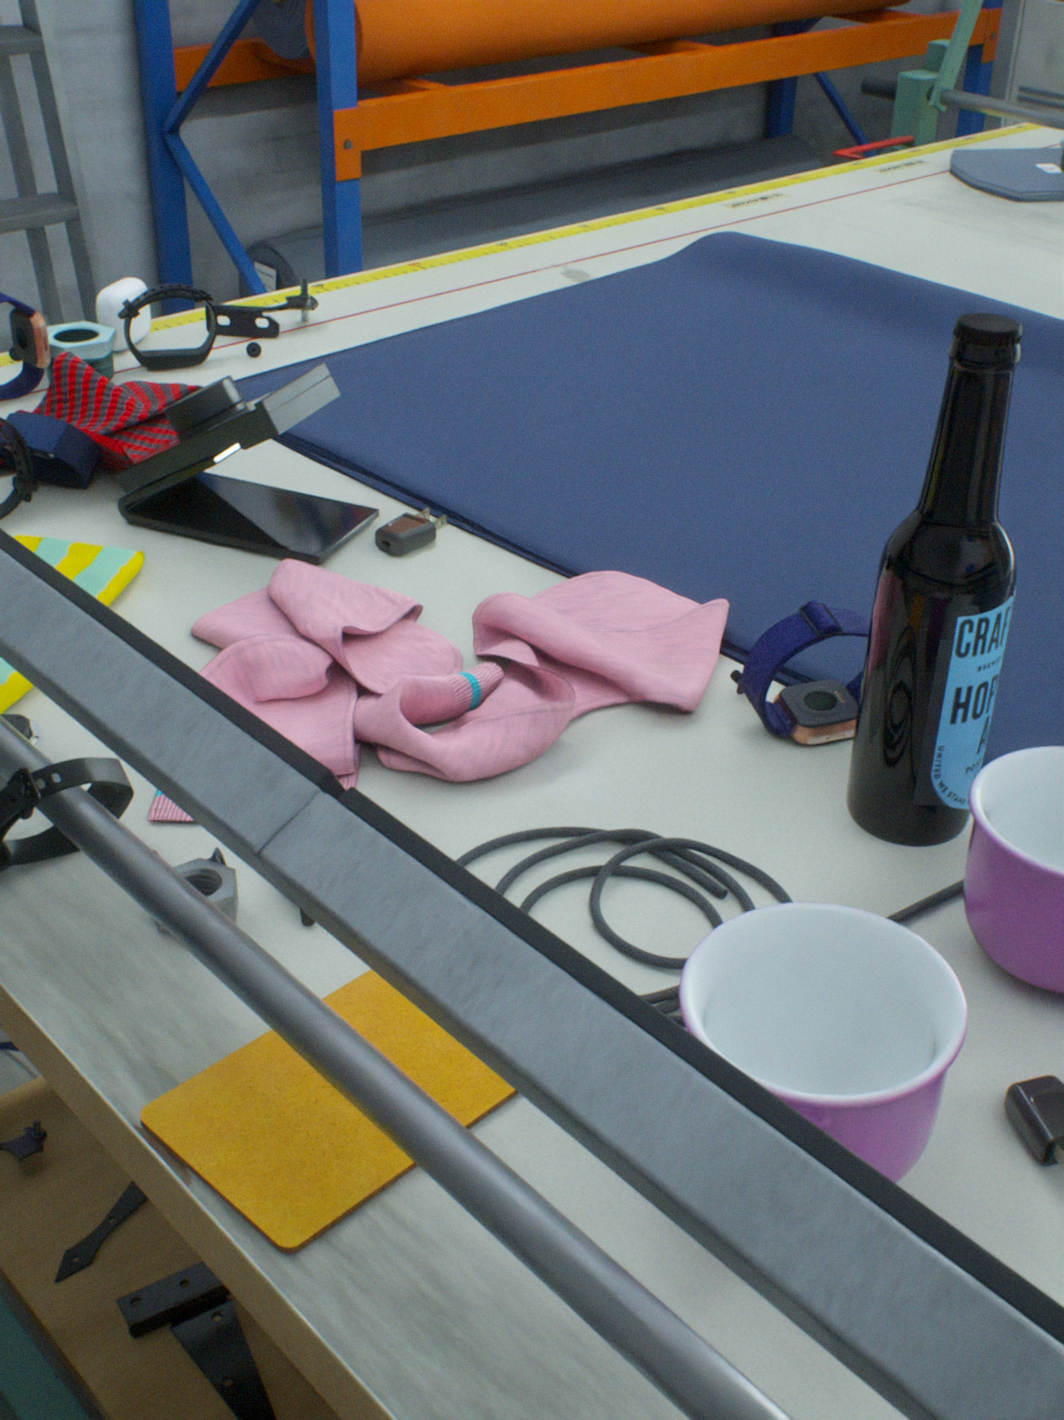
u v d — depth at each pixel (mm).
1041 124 1788
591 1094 339
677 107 3984
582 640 831
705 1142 325
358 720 768
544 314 1316
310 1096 584
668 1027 346
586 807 745
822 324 1311
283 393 918
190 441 933
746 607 902
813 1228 307
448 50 2827
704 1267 529
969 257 1493
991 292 1407
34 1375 1247
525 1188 487
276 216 3362
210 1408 1207
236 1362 1235
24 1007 625
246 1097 583
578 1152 570
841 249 1505
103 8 2949
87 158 3043
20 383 1160
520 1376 494
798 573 939
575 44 3027
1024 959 626
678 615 888
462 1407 484
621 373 1206
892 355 1253
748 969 572
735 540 973
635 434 1108
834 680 817
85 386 1091
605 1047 345
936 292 1326
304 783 420
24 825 724
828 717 793
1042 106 3861
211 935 581
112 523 984
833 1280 300
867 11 3606
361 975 639
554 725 762
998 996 643
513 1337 505
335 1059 533
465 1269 527
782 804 751
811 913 570
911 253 1500
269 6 2965
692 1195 319
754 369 1220
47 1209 1359
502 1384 491
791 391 1183
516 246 1489
